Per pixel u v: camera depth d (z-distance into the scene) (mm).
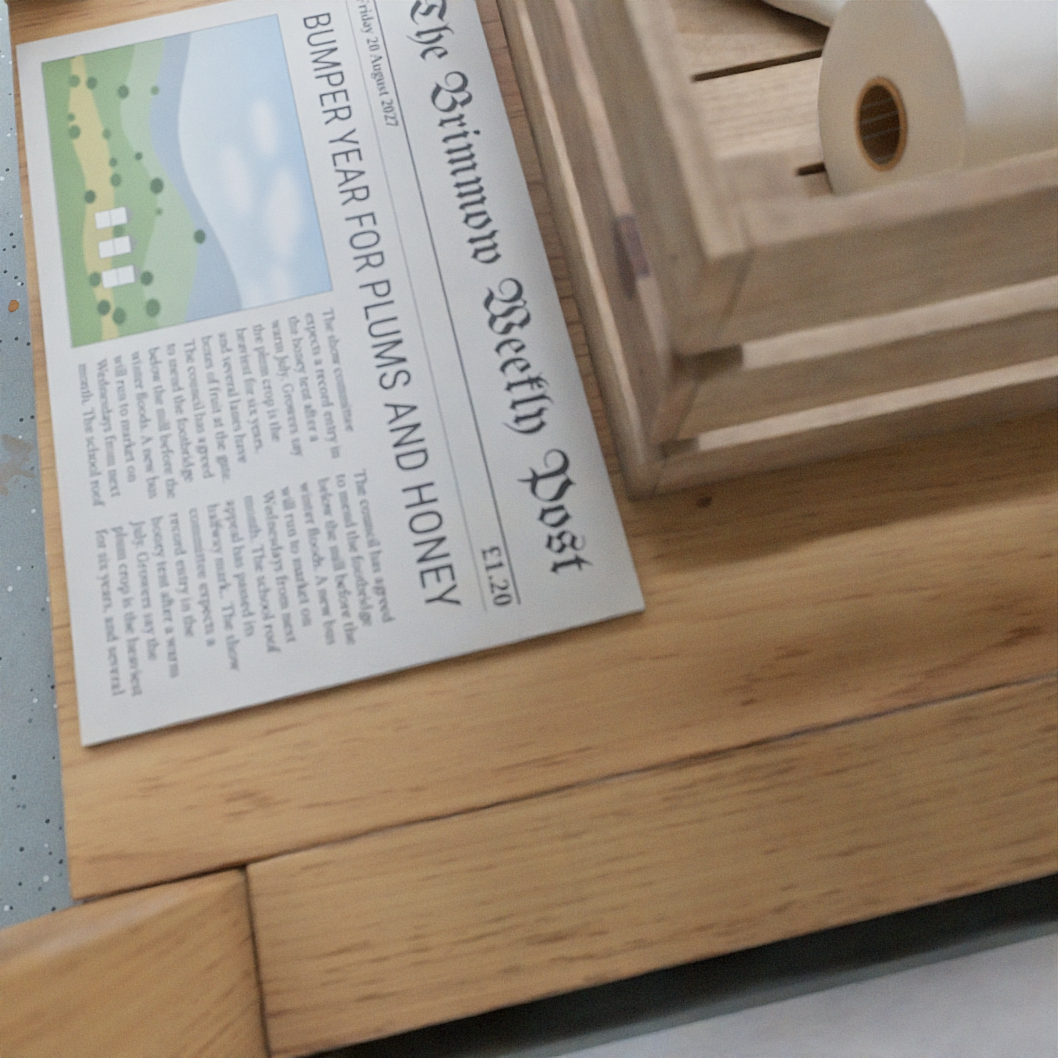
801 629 281
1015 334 219
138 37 347
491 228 320
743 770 270
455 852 265
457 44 343
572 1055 260
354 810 269
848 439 279
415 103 336
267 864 265
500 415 300
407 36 344
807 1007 255
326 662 277
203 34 347
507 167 327
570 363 305
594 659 280
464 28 345
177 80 341
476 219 321
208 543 289
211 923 235
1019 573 285
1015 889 318
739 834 265
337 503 292
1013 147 243
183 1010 209
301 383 305
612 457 299
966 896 324
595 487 292
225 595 284
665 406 213
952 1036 213
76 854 267
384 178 327
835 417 259
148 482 296
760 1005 265
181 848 267
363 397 303
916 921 307
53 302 315
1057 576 285
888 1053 212
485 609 281
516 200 323
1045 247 174
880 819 265
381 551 287
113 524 292
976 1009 226
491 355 306
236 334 310
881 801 267
